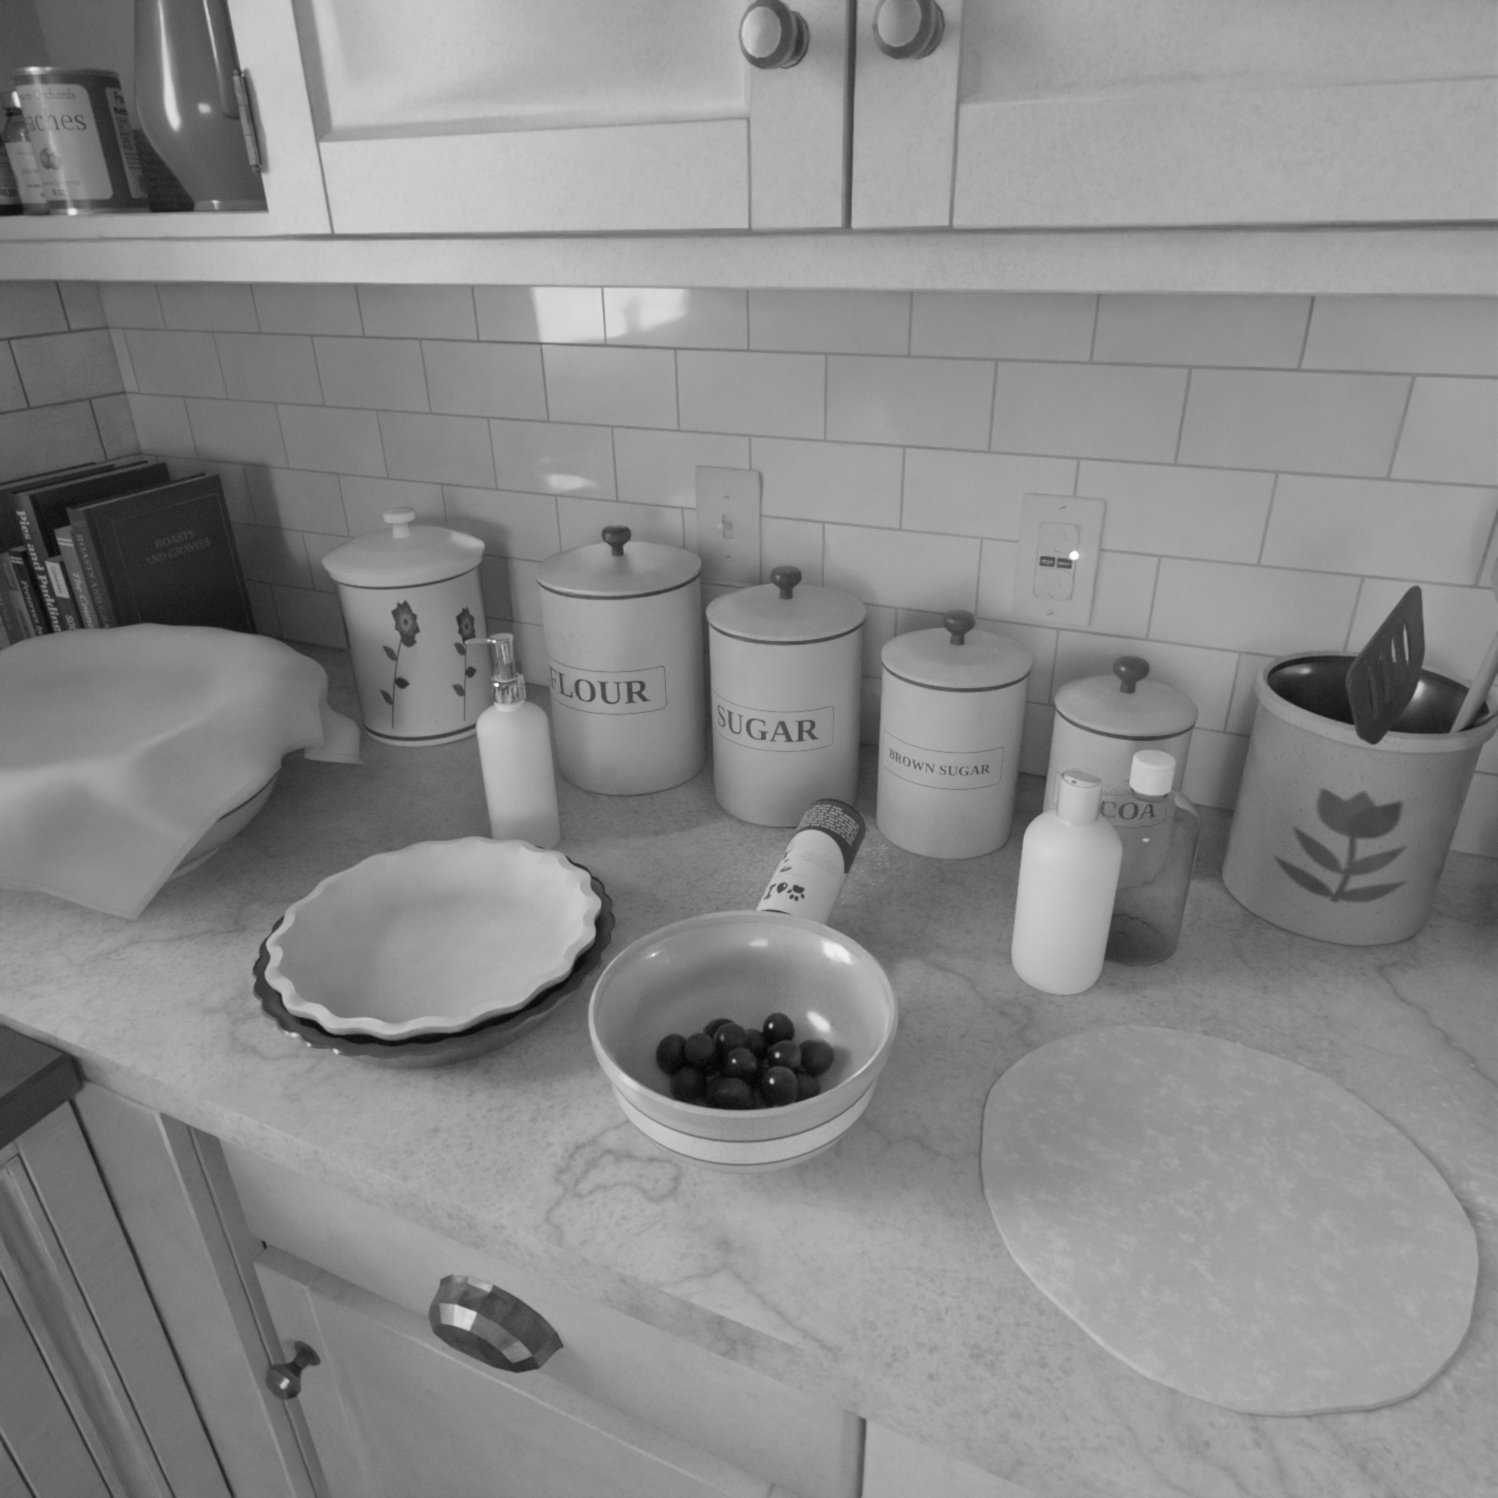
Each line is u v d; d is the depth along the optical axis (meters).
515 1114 0.666
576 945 0.737
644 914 0.850
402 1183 0.622
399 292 1.116
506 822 0.912
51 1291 0.782
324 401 1.219
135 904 0.818
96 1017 0.754
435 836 0.963
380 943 0.807
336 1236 0.733
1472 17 0.444
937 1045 0.712
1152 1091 0.668
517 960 0.785
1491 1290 0.546
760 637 0.881
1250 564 0.880
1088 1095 0.666
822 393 0.971
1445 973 0.767
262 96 0.694
